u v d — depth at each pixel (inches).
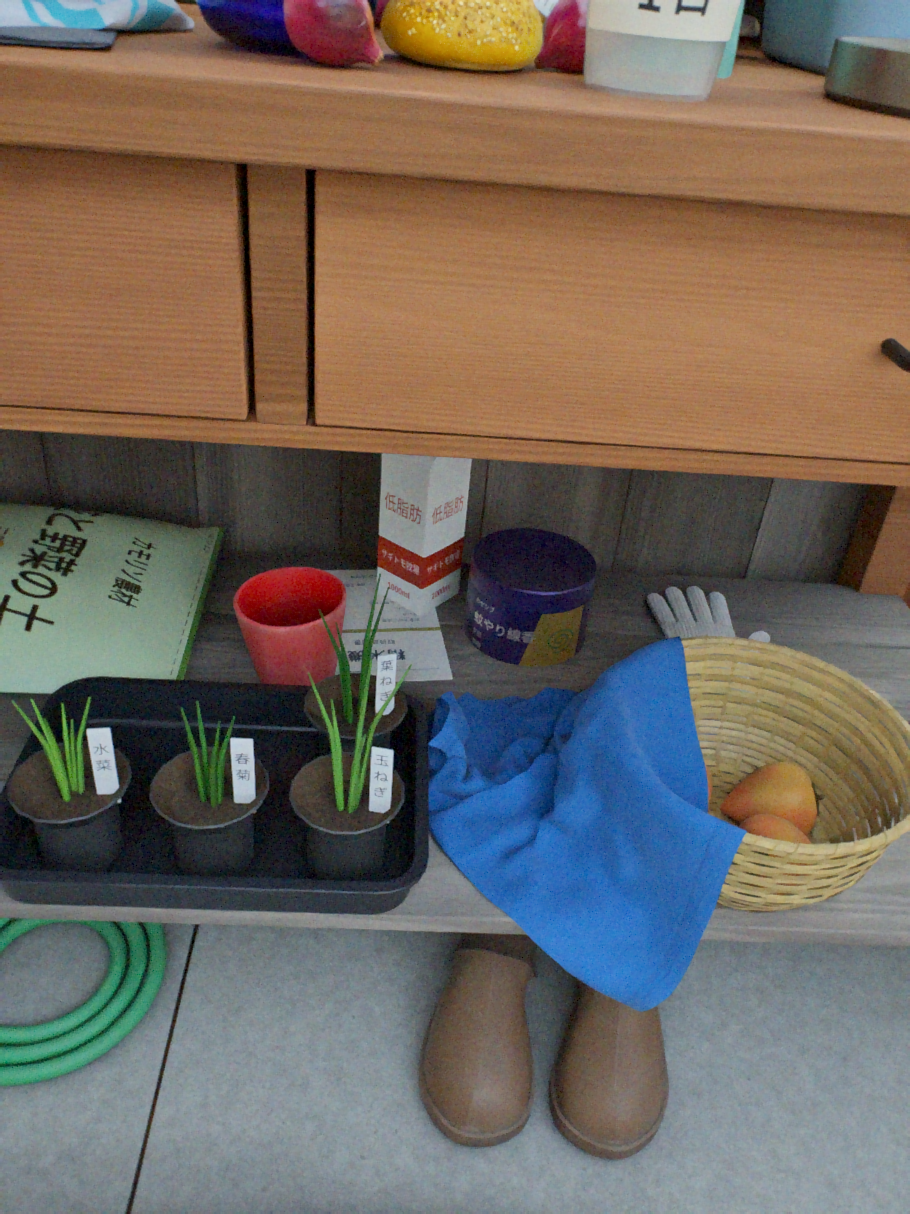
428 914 30.22
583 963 30.32
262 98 14.23
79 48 15.37
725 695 36.71
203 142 14.53
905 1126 34.77
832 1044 37.23
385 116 14.40
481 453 18.89
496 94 14.74
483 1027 33.76
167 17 18.43
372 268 16.78
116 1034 34.68
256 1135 32.71
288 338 17.55
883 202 15.23
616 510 49.40
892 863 33.53
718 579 48.30
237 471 47.71
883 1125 34.74
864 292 17.21
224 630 41.55
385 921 30.18
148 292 16.92
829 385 18.15
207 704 35.93
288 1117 33.29
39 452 46.91
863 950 40.97
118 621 37.68
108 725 35.92
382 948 39.17
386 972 38.28
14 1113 32.68
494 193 16.15
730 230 16.57
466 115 14.41
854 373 18.04
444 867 31.81
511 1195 31.78
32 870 28.24
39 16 16.98
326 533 49.75
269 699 35.92
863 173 14.99
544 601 39.24
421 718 35.13
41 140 14.47
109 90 14.12
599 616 44.72
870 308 17.37
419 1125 33.42
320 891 28.46
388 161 14.74
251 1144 32.46
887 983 39.71
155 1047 34.98
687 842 28.33
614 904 30.85
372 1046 35.67
